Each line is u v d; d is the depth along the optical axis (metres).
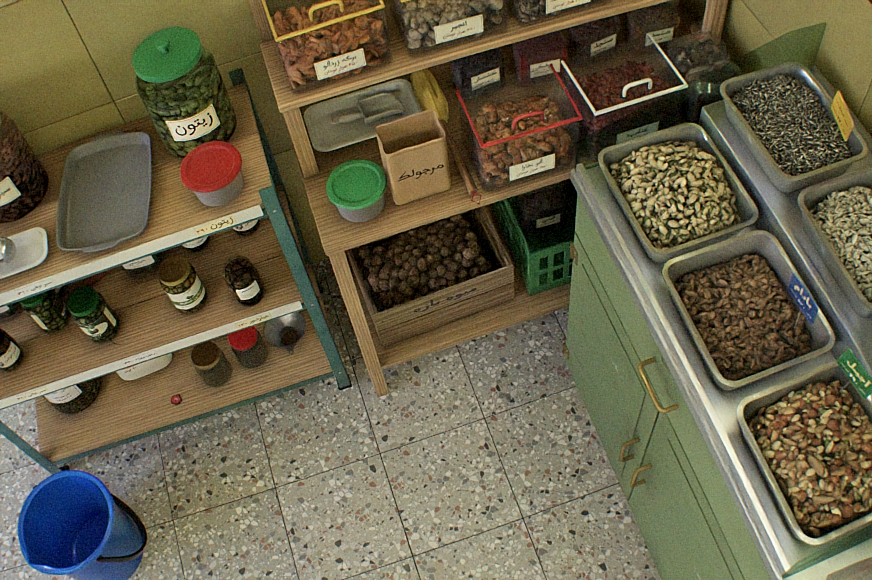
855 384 1.264
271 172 2.193
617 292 1.677
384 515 2.256
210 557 2.238
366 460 2.343
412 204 1.845
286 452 2.377
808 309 1.321
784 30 1.706
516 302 2.369
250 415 2.448
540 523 2.202
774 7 1.711
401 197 1.821
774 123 1.497
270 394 2.366
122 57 1.770
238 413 2.454
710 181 1.524
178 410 2.331
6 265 1.725
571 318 2.118
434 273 2.310
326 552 2.218
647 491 1.890
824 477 1.232
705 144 1.601
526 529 2.198
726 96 1.534
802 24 1.633
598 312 1.847
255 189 1.756
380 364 2.313
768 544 1.253
